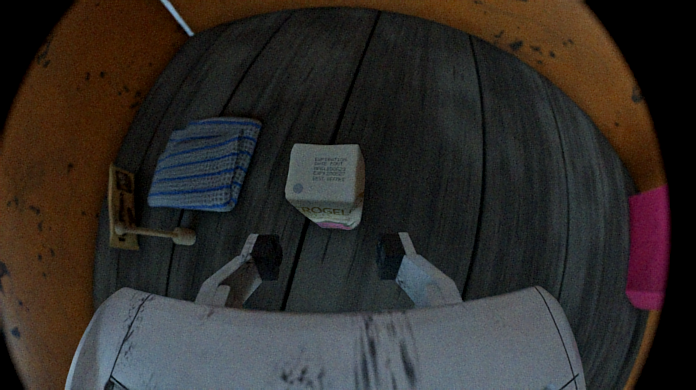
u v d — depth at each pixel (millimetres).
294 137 219
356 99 214
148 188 252
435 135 197
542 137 171
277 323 51
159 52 269
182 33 292
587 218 144
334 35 235
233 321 51
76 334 193
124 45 162
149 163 260
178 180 217
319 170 102
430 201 191
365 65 219
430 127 198
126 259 248
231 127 221
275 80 236
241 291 83
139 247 243
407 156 199
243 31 273
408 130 201
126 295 53
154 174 246
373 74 216
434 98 201
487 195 181
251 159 224
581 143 152
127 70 215
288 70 235
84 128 176
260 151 223
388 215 195
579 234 147
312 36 241
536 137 174
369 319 52
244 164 216
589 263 137
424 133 199
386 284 188
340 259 197
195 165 215
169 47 286
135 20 138
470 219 182
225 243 217
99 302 261
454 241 183
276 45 249
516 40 153
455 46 206
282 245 207
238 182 214
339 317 53
